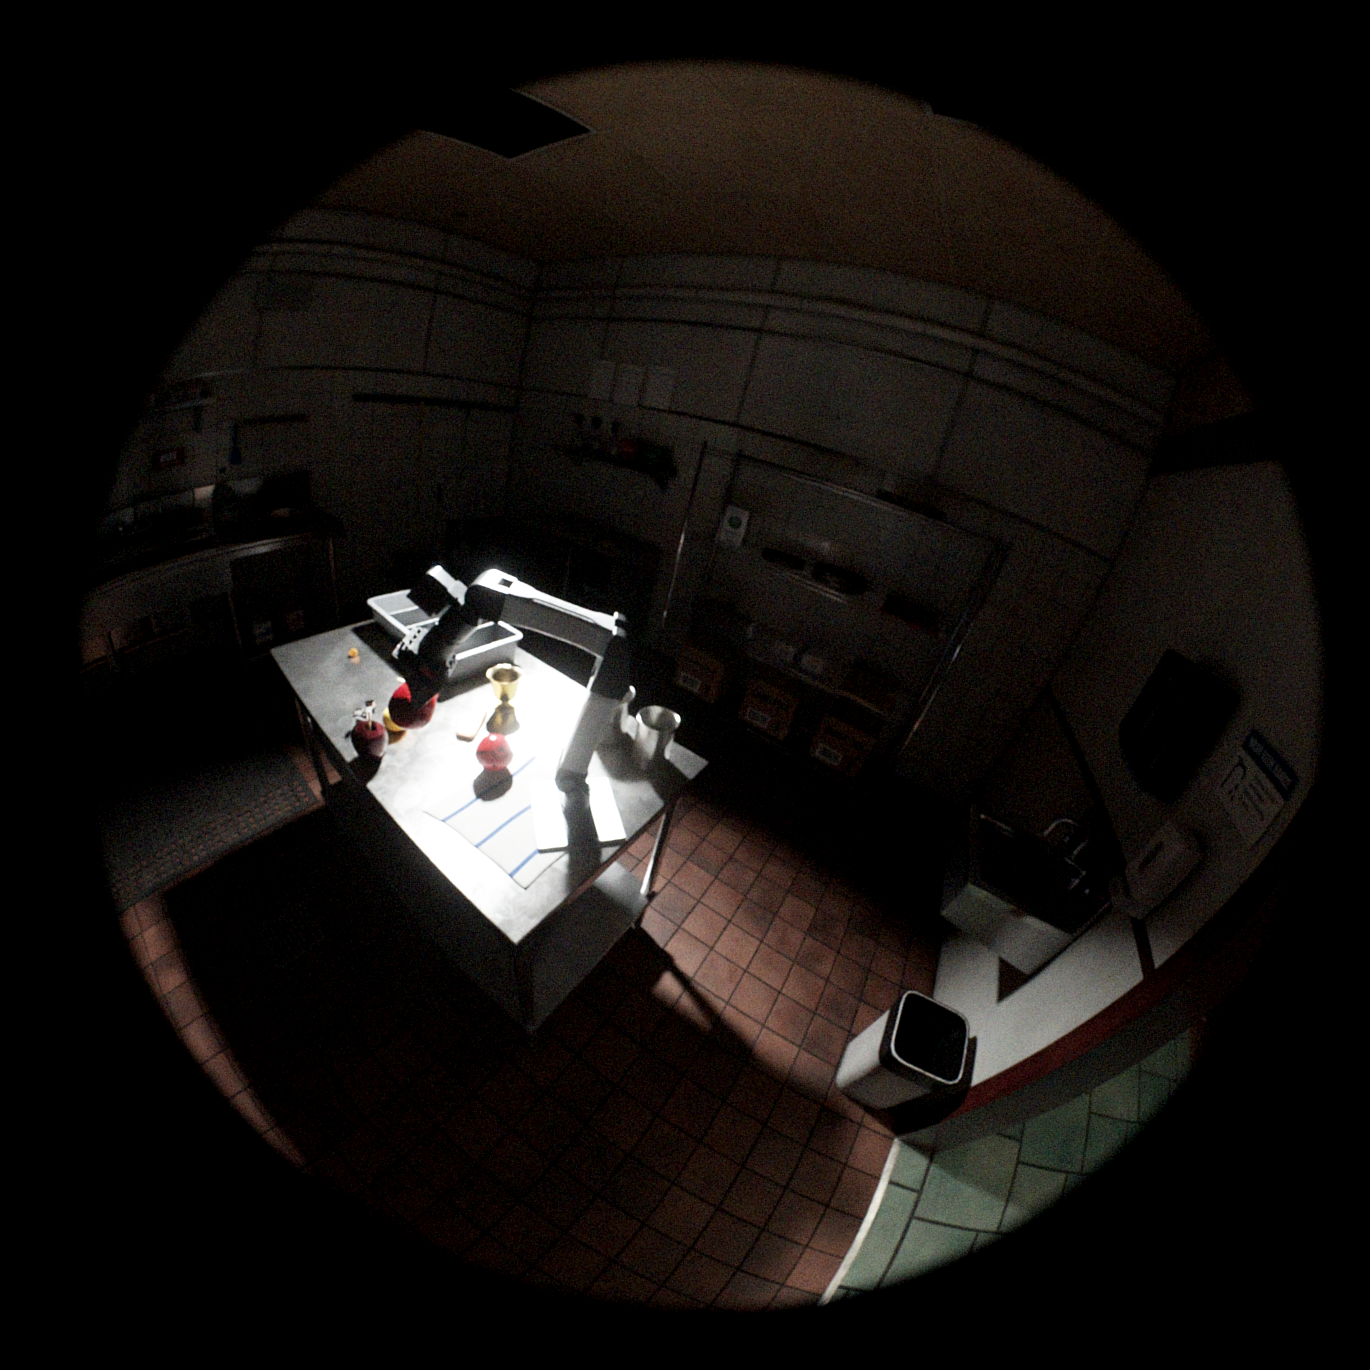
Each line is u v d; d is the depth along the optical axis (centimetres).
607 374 283.7
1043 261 109.6
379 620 135.4
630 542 309.1
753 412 246.6
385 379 234.3
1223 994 43.6
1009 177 70.8
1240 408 72.2
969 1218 75.6
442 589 64.6
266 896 122.5
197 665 199.4
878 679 254.3
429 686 69.1
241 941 104.0
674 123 92.9
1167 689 88.4
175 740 154.5
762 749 289.7
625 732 123.0
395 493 284.5
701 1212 82.5
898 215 124.6
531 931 71.0
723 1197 87.7
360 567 286.4
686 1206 83.7
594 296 261.9
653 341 259.3
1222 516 88.3
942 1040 117.4
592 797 100.5
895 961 173.4
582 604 324.5
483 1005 123.6
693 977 152.5
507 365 306.6
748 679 311.7
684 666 285.9
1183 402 119.2
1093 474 169.0
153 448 122.6
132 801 115.0
